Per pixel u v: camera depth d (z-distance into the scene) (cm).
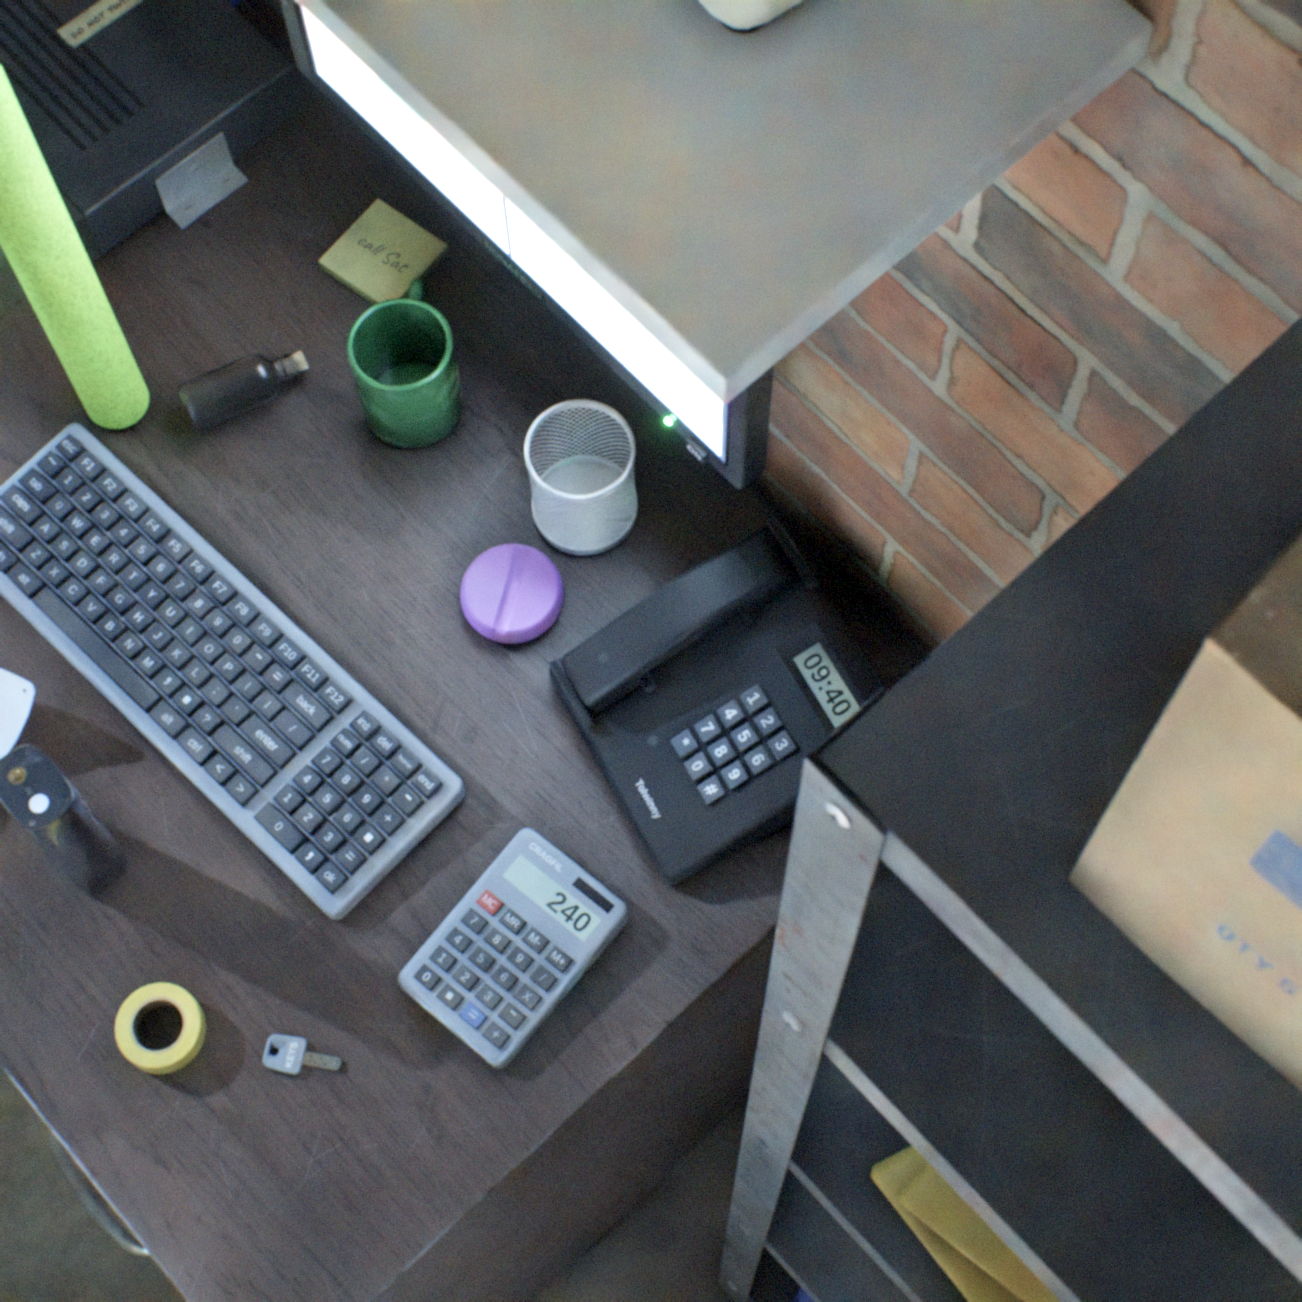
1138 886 65.0
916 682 72.0
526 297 172.5
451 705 158.6
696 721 153.7
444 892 152.9
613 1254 214.5
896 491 146.7
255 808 154.0
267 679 156.9
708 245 87.2
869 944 100.2
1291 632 51.0
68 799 140.1
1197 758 55.8
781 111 89.8
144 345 170.9
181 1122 146.5
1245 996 64.6
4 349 170.8
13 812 139.7
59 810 139.8
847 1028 98.6
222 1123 146.5
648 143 89.2
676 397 142.5
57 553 161.4
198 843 154.4
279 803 153.5
